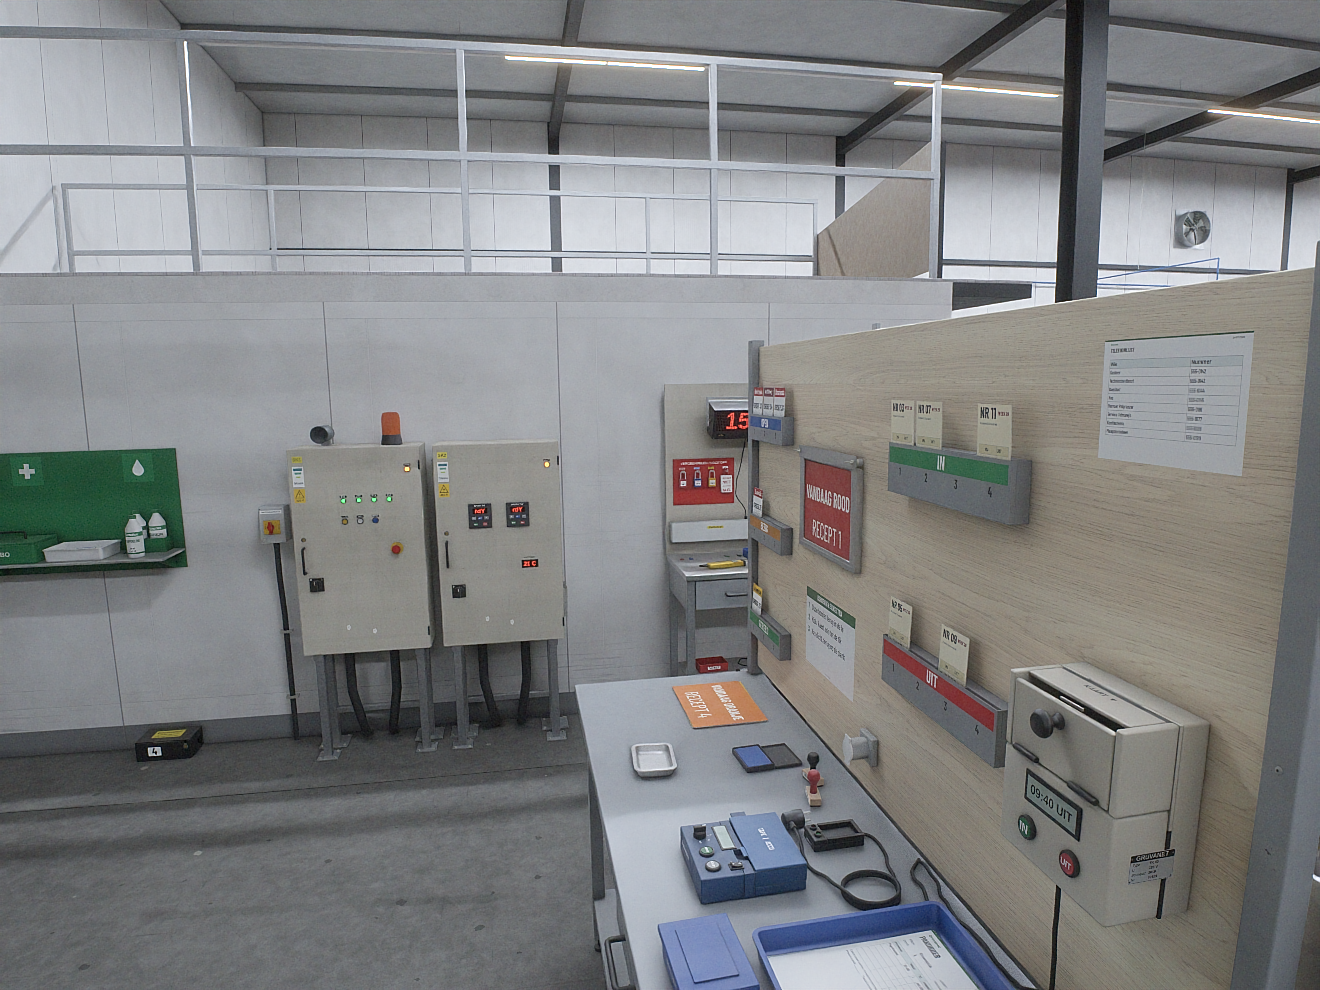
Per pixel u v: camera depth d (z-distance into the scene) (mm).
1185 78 10612
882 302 4391
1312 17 8663
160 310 3709
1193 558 856
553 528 3892
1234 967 788
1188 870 863
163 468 3808
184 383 3778
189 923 2650
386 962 2476
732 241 13251
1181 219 14714
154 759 3842
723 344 4255
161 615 3911
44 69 5975
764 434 2234
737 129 12941
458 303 3966
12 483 3686
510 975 2421
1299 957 755
